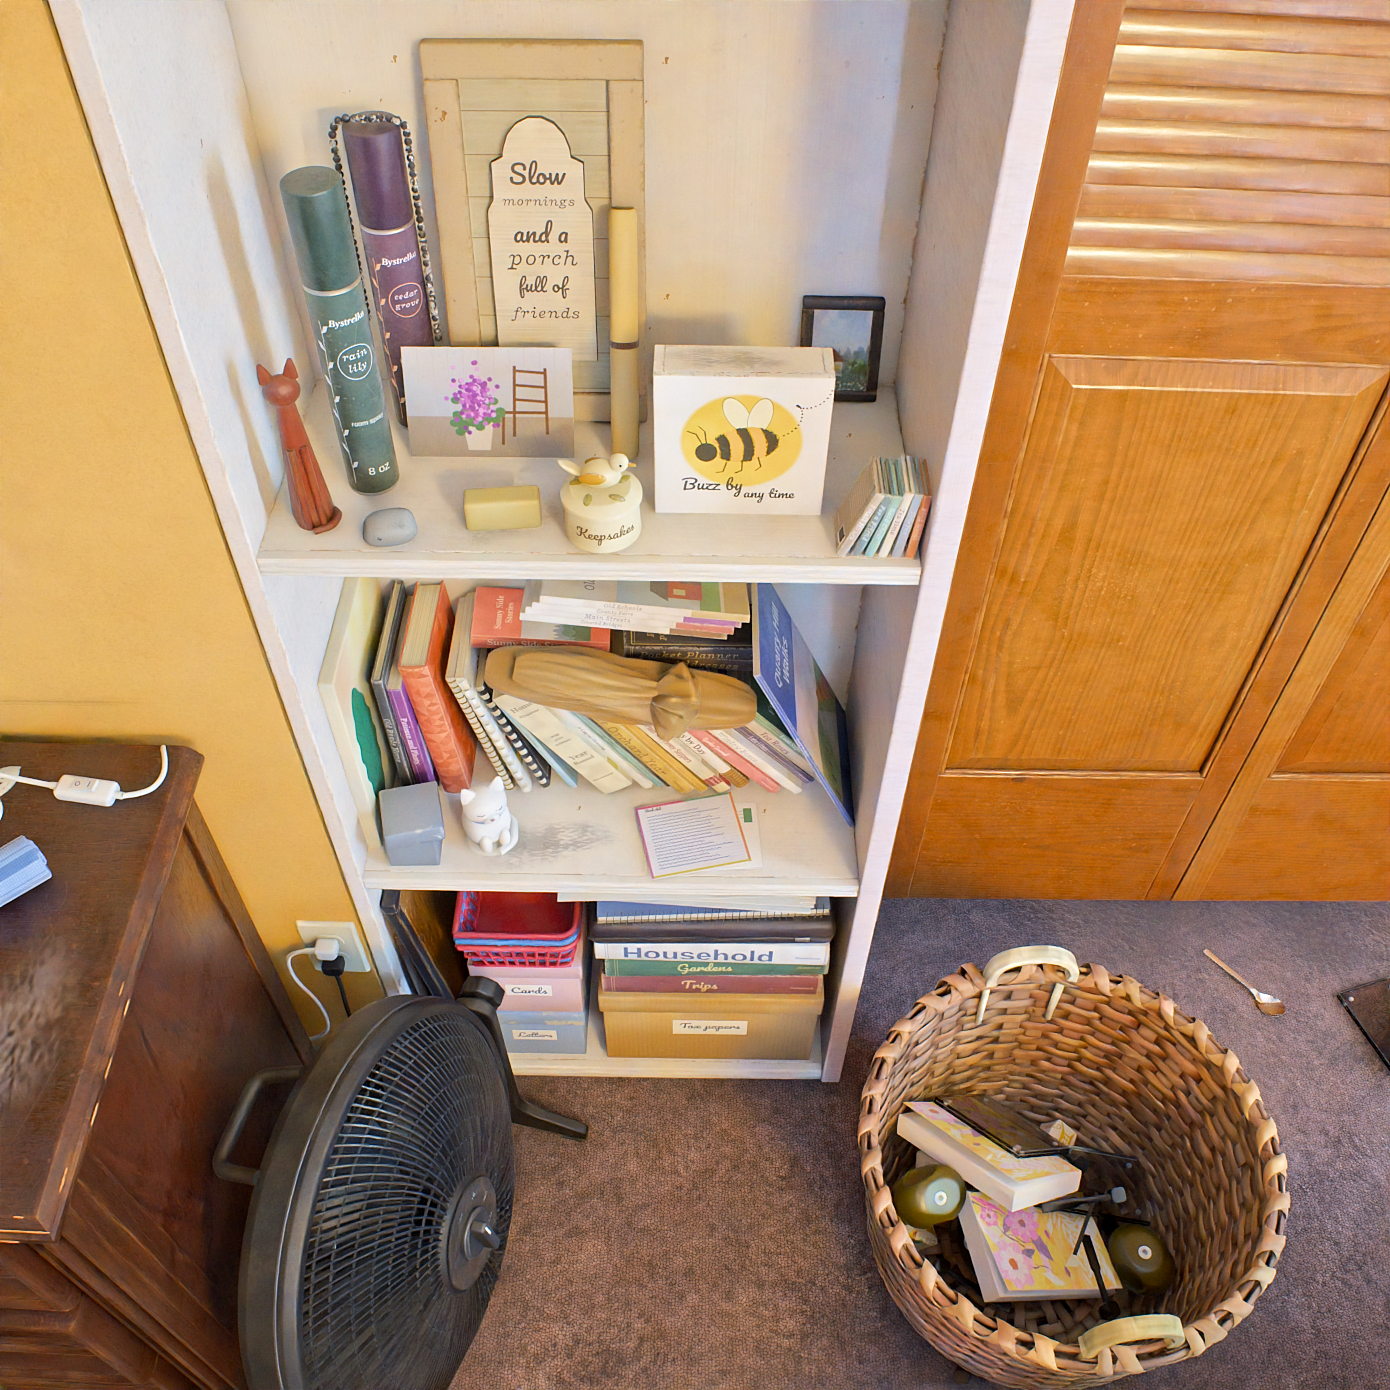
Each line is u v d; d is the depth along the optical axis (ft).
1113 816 6.073
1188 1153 5.340
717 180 3.602
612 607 4.282
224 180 3.258
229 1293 4.614
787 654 4.709
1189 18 3.379
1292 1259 5.530
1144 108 3.549
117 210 2.775
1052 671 5.315
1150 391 4.261
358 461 3.638
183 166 2.991
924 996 5.188
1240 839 6.212
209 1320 4.368
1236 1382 5.206
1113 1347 4.301
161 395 3.150
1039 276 3.937
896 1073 5.302
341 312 3.279
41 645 3.840
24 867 3.609
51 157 2.681
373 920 5.014
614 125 3.392
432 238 3.743
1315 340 4.092
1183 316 4.036
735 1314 5.381
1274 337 4.087
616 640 4.845
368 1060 4.255
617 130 3.400
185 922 4.214
